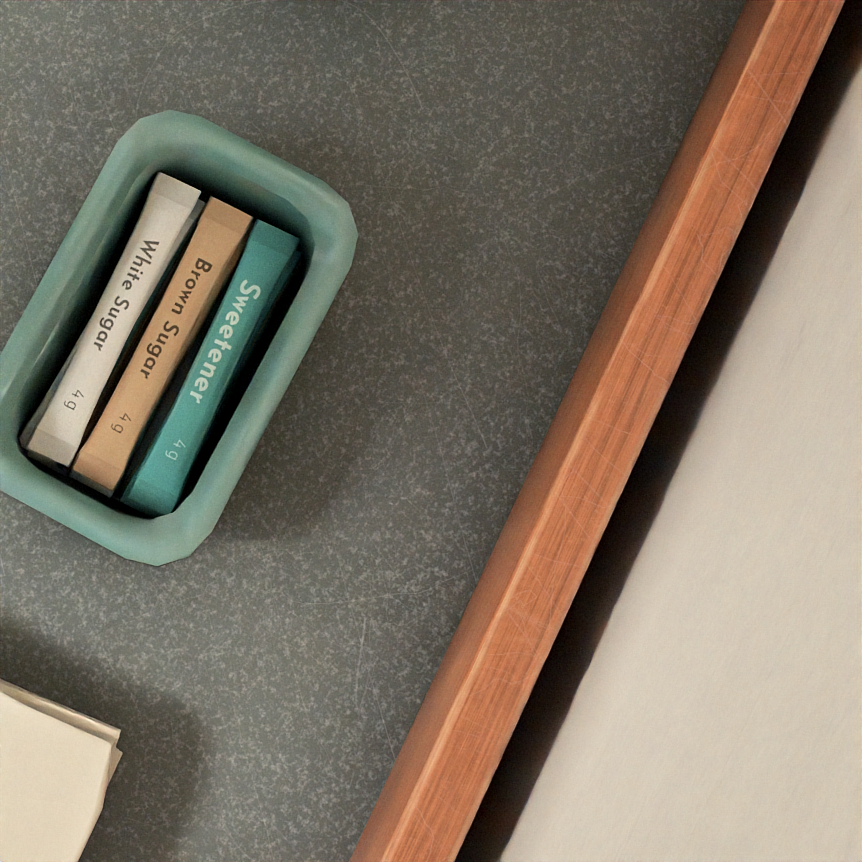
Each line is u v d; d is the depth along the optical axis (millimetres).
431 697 612
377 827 594
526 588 566
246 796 626
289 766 628
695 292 578
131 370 609
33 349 597
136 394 607
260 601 635
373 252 652
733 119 586
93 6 665
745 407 542
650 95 660
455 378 646
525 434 643
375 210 654
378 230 653
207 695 631
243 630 634
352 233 602
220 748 629
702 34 663
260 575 637
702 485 549
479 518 639
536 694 645
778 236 609
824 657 375
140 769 628
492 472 641
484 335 648
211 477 591
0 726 593
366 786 627
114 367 625
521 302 650
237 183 615
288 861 623
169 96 661
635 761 478
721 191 583
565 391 645
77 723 599
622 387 574
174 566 637
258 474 642
